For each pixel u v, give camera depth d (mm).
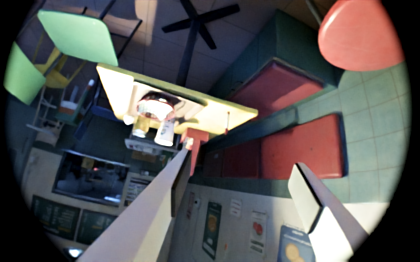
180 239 2880
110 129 3620
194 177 3118
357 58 442
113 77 618
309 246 854
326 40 422
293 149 1133
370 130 756
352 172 784
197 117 859
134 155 2853
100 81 2334
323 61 1027
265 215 1255
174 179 74
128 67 1918
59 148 3160
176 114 854
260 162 1423
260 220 1286
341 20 360
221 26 1244
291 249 951
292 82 943
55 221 2709
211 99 673
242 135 1931
